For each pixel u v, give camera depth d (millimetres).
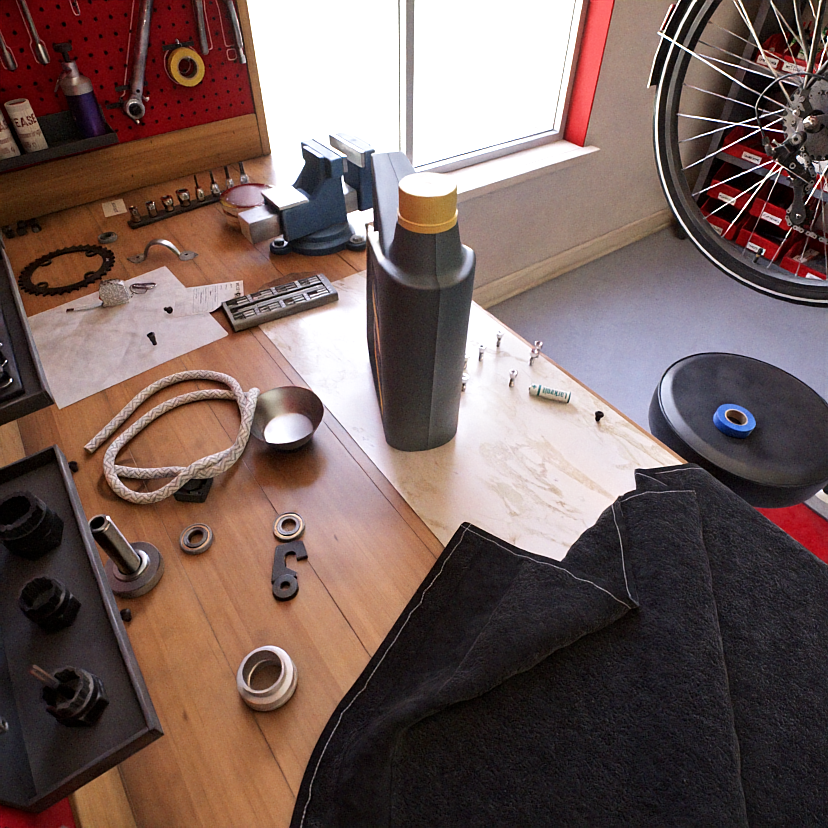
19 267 852
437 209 391
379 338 511
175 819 362
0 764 244
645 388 1917
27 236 922
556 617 440
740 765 374
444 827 358
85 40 860
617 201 2379
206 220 957
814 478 917
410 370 490
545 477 569
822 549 1458
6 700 281
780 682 421
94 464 577
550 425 620
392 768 378
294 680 416
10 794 238
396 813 362
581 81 1893
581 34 1805
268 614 466
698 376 1082
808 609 464
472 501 548
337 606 473
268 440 585
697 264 2505
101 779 344
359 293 798
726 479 943
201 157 1084
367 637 454
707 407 1021
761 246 2376
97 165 979
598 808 365
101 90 914
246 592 480
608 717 406
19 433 601
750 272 1106
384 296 445
